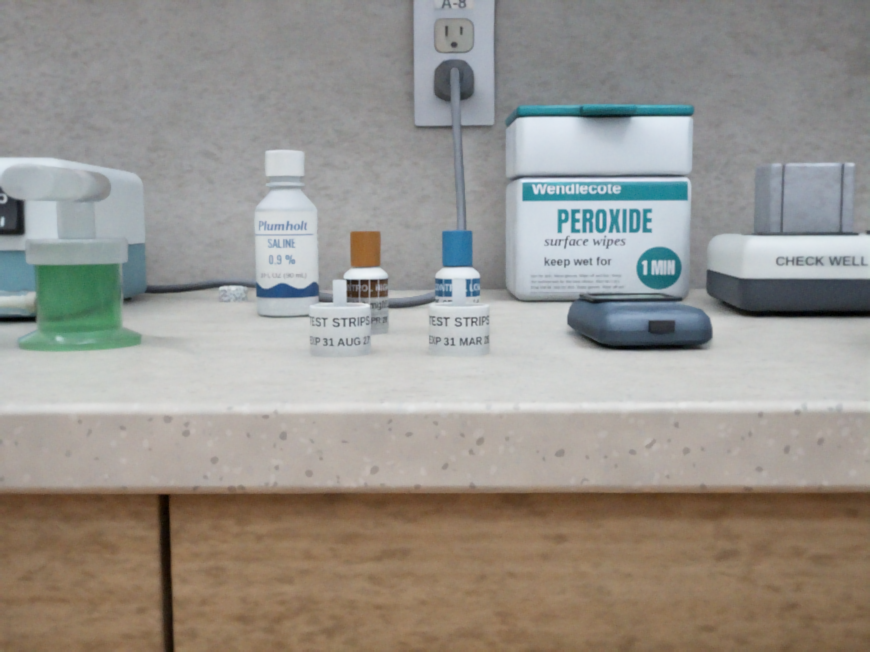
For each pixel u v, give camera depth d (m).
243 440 0.360
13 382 0.409
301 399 0.367
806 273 0.647
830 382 0.398
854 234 0.663
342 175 0.935
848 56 0.919
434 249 0.941
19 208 0.633
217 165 0.936
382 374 0.425
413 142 0.932
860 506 0.385
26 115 0.933
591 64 0.923
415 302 0.737
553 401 0.361
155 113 0.932
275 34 0.924
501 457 0.360
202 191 0.938
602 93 0.925
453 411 0.358
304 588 0.391
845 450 0.358
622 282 0.783
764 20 0.917
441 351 0.481
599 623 0.391
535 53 0.922
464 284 0.484
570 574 0.389
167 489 0.363
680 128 0.772
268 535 0.389
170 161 0.936
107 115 0.933
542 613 0.391
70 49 0.927
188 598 0.392
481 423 0.358
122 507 0.389
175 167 0.937
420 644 0.393
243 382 0.406
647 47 0.921
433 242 0.941
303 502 0.388
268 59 0.926
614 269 0.782
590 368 0.439
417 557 0.389
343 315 0.477
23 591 0.392
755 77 0.922
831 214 0.715
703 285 0.941
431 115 0.924
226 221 0.941
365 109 0.929
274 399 0.367
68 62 0.928
